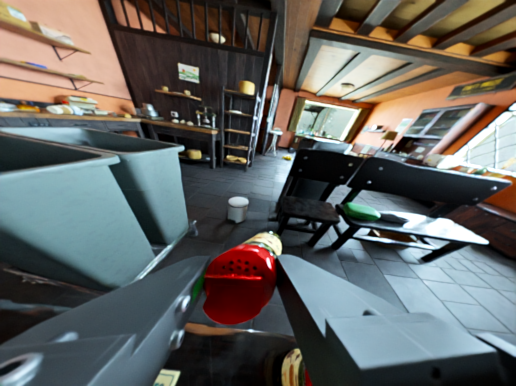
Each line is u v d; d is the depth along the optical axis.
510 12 1.279
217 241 1.066
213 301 0.078
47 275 0.538
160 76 2.087
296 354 0.143
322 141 1.069
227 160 2.534
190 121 2.467
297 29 1.925
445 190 1.004
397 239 1.428
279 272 0.093
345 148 1.141
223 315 0.071
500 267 1.296
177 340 0.051
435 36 2.006
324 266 1.011
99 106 1.942
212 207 1.448
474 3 1.497
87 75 1.750
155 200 0.603
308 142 1.144
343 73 2.870
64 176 0.315
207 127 2.198
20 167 0.474
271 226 1.321
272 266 0.090
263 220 1.384
